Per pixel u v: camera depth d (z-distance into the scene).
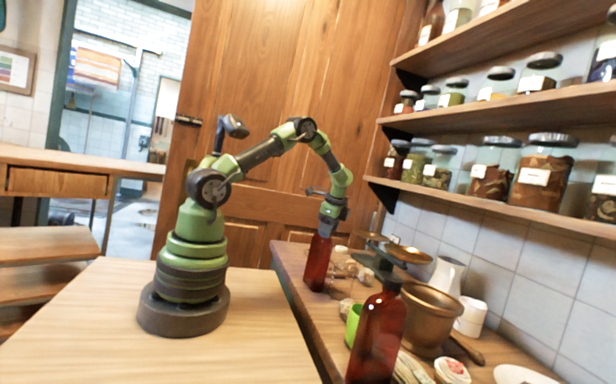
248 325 0.586
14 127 1.944
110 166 1.589
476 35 0.914
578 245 0.708
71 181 1.435
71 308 0.523
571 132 0.767
